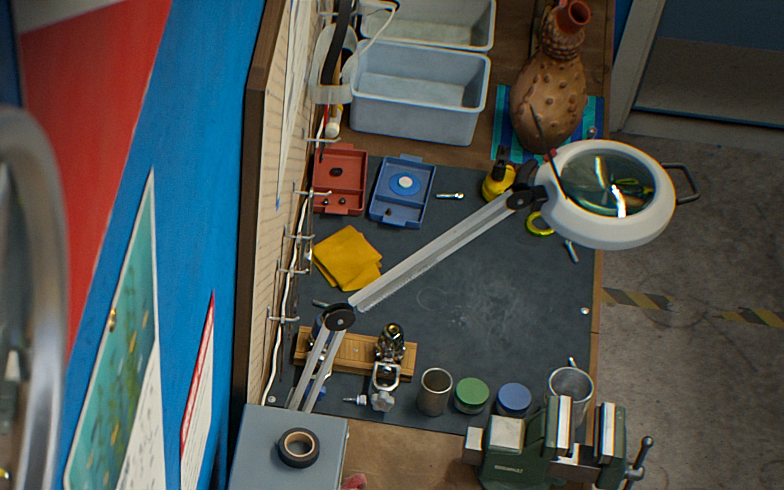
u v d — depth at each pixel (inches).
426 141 119.87
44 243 26.53
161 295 53.86
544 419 97.45
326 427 85.27
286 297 110.76
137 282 47.34
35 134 23.32
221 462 91.99
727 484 143.47
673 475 144.12
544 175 81.57
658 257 159.47
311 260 106.90
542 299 110.50
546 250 113.14
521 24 127.45
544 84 112.74
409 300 110.61
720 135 169.15
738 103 167.69
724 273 158.12
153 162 47.32
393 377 106.30
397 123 118.80
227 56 62.54
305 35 90.73
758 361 151.61
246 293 82.65
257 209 77.15
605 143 82.43
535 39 125.28
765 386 149.86
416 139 119.87
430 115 117.34
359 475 100.87
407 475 102.20
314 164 117.25
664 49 163.88
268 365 107.59
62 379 28.52
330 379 106.67
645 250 160.04
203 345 70.11
